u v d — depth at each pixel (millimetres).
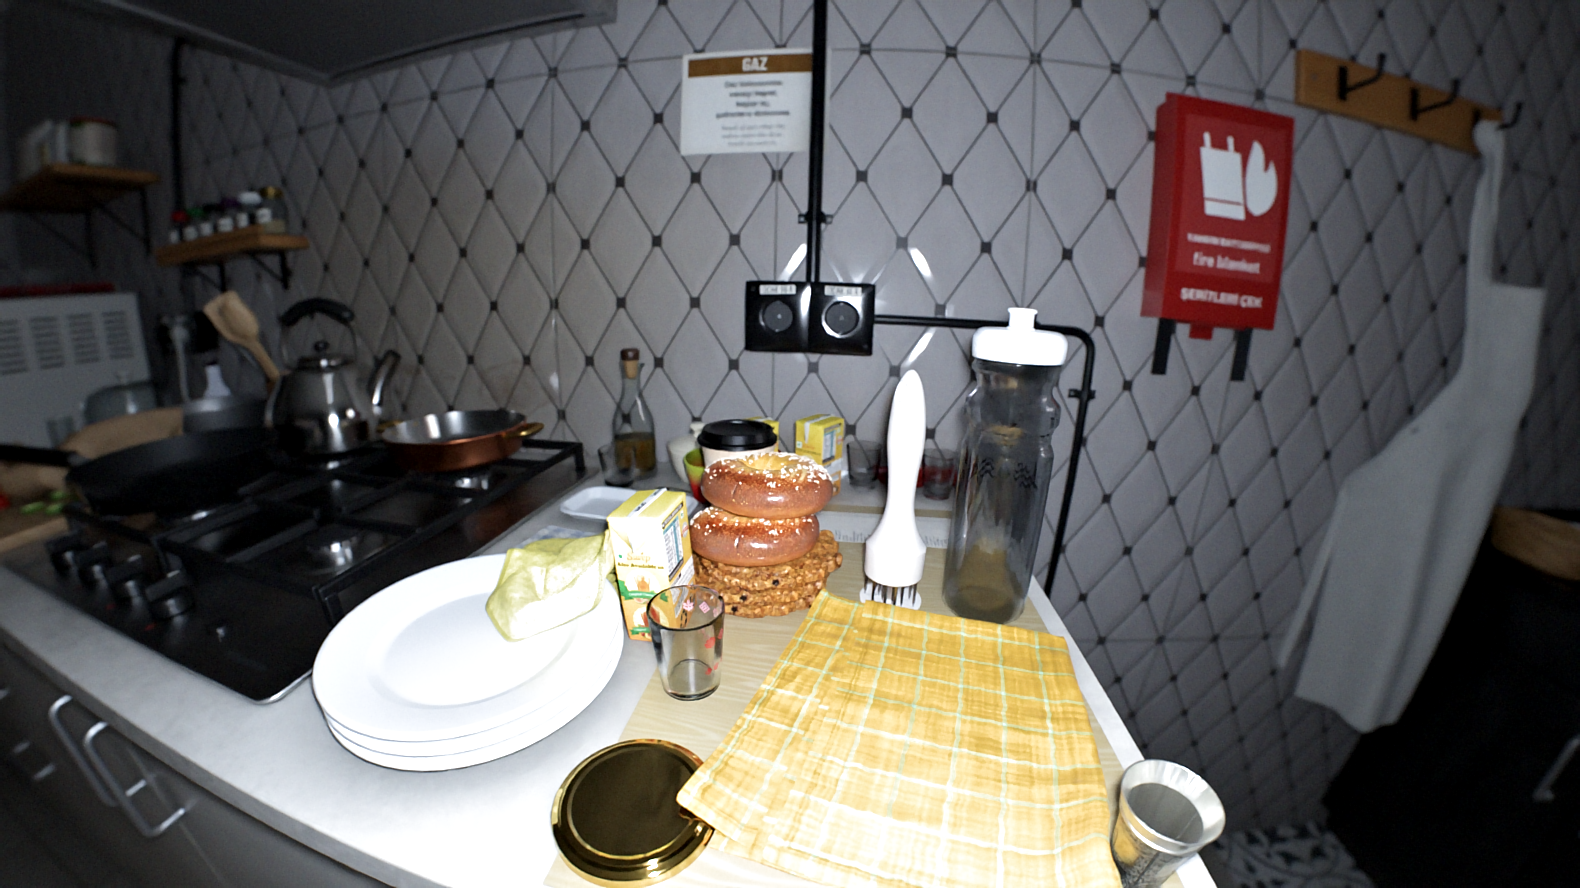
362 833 179
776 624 381
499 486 517
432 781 216
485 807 208
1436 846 545
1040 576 757
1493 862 442
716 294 700
